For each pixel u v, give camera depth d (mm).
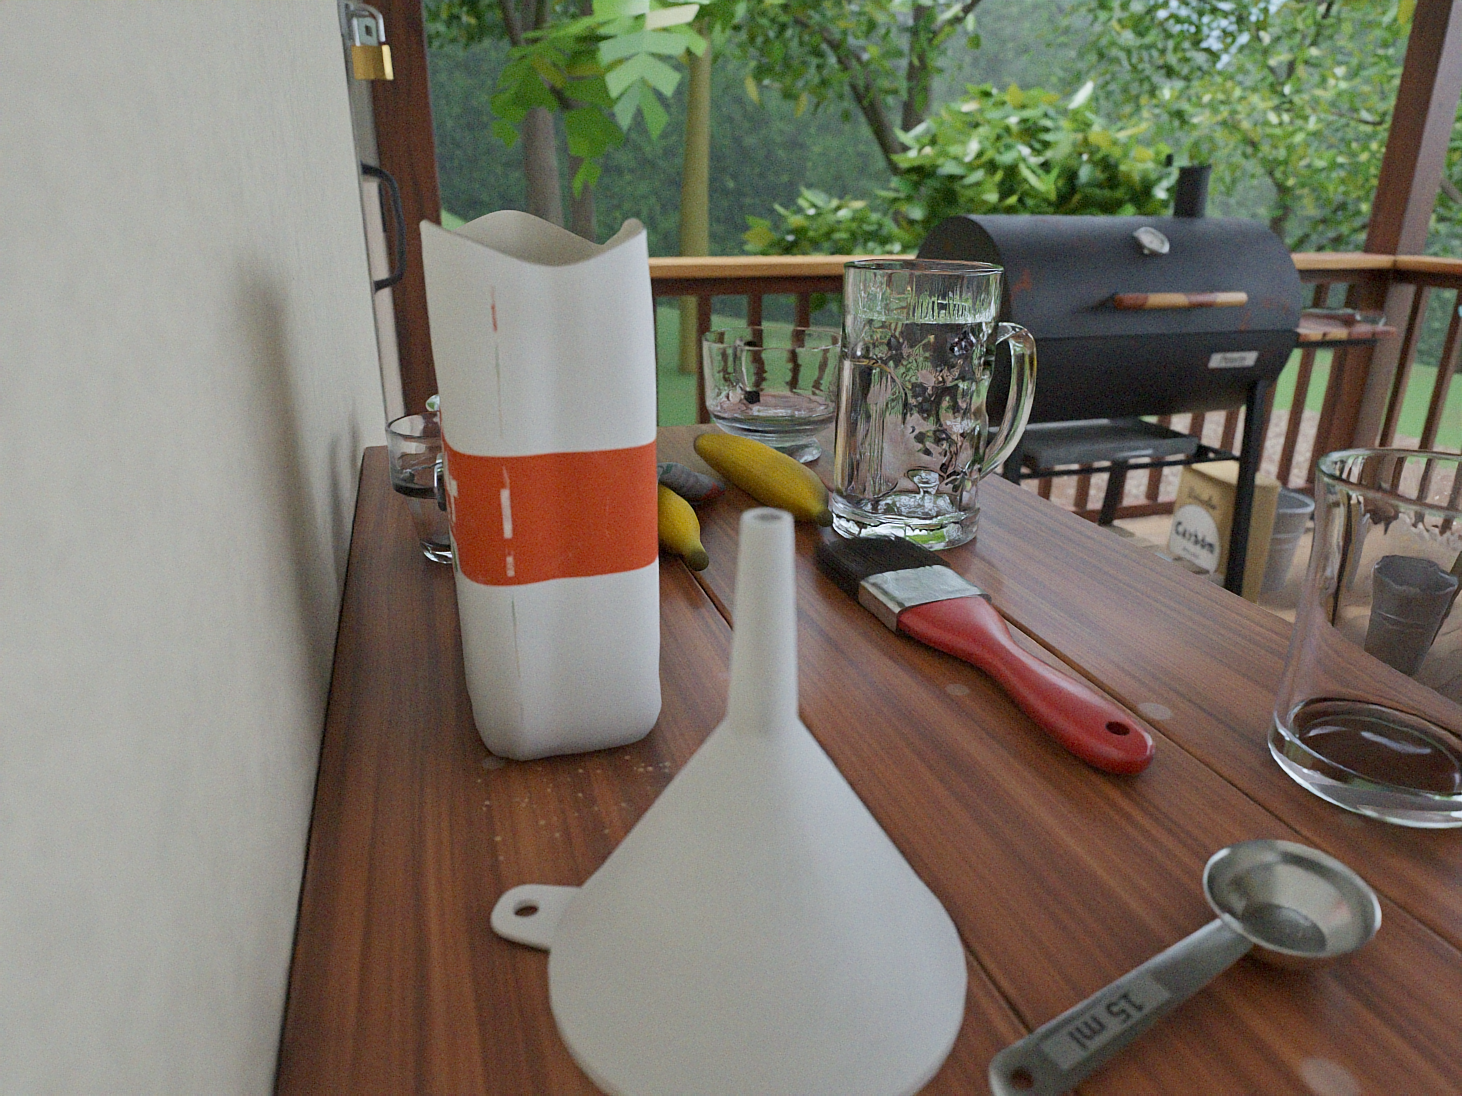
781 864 218
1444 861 296
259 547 276
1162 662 421
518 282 281
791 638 221
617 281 288
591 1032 224
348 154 944
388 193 2026
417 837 302
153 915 153
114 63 178
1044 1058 223
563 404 297
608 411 301
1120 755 332
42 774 118
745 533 212
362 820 310
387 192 2025
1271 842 274
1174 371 1992
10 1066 102
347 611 460
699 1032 212
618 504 313
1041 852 299
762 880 217
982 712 379
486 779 332
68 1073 115
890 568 477
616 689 336
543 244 401
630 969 223
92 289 154
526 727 330
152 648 167
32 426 126
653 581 333
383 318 1469
